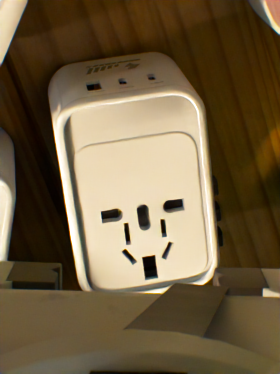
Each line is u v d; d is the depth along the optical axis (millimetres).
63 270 390
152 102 316
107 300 143
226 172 384
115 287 339
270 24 326
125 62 350
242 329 133
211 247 337
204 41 364
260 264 402
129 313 137
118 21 356
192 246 337
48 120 366
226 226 393
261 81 373
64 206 383
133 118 317
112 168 322
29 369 86
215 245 337
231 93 373
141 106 316
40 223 381
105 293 148
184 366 86
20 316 135
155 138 320
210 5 359
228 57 367
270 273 193
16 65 357
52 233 383
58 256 387
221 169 384
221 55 367
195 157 325
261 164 385
